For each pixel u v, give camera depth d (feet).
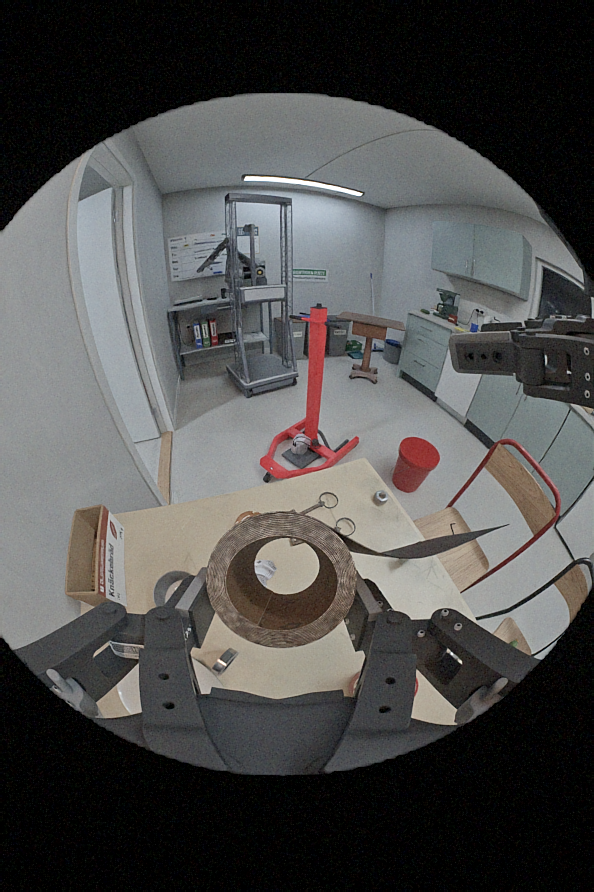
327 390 7.970
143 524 1.517
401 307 9.543
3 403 0.700
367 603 0.222
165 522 1.550
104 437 2.166
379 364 10.010
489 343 0.249
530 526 1.398
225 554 0.276
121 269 3.378
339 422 6.542
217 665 0.710
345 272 9.416
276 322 9.728
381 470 5.109
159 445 5.859
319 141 2.408
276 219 7.079
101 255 2.860
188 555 1.362
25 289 0.726
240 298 5.866
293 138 2.335
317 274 9.190
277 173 4.681
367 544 1.419
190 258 7.225
